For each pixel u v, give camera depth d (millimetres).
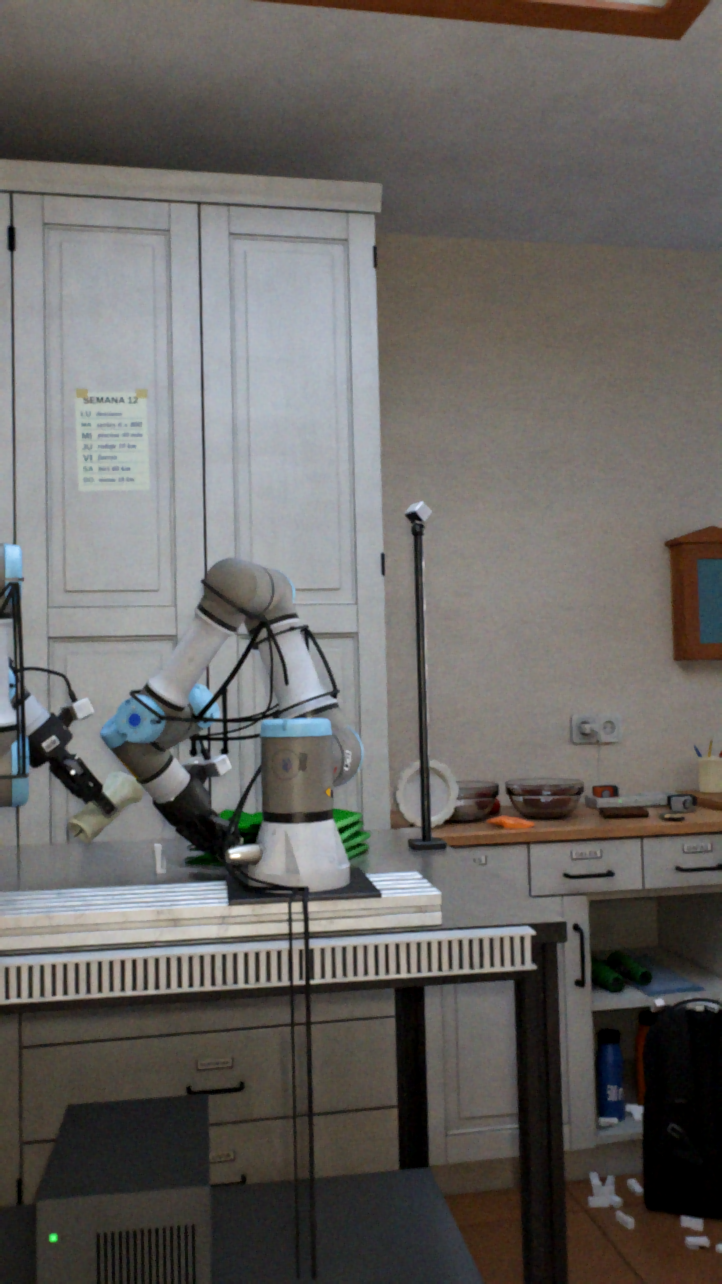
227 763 1578
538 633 3008
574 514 3046
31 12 1980
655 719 3060
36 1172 2117
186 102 2295
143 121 2367
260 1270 1707
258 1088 2204
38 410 2189
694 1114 2263
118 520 2211
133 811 2188
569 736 3010
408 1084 2063
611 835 2478
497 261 3041
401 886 1312
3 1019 2118
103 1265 1440
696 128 2456
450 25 2050
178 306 2252
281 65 2168
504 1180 2447
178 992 1171
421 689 1889
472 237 3023
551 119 2401
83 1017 2148
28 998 1149
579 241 3069
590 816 2667
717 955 2679
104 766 2182
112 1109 1741
